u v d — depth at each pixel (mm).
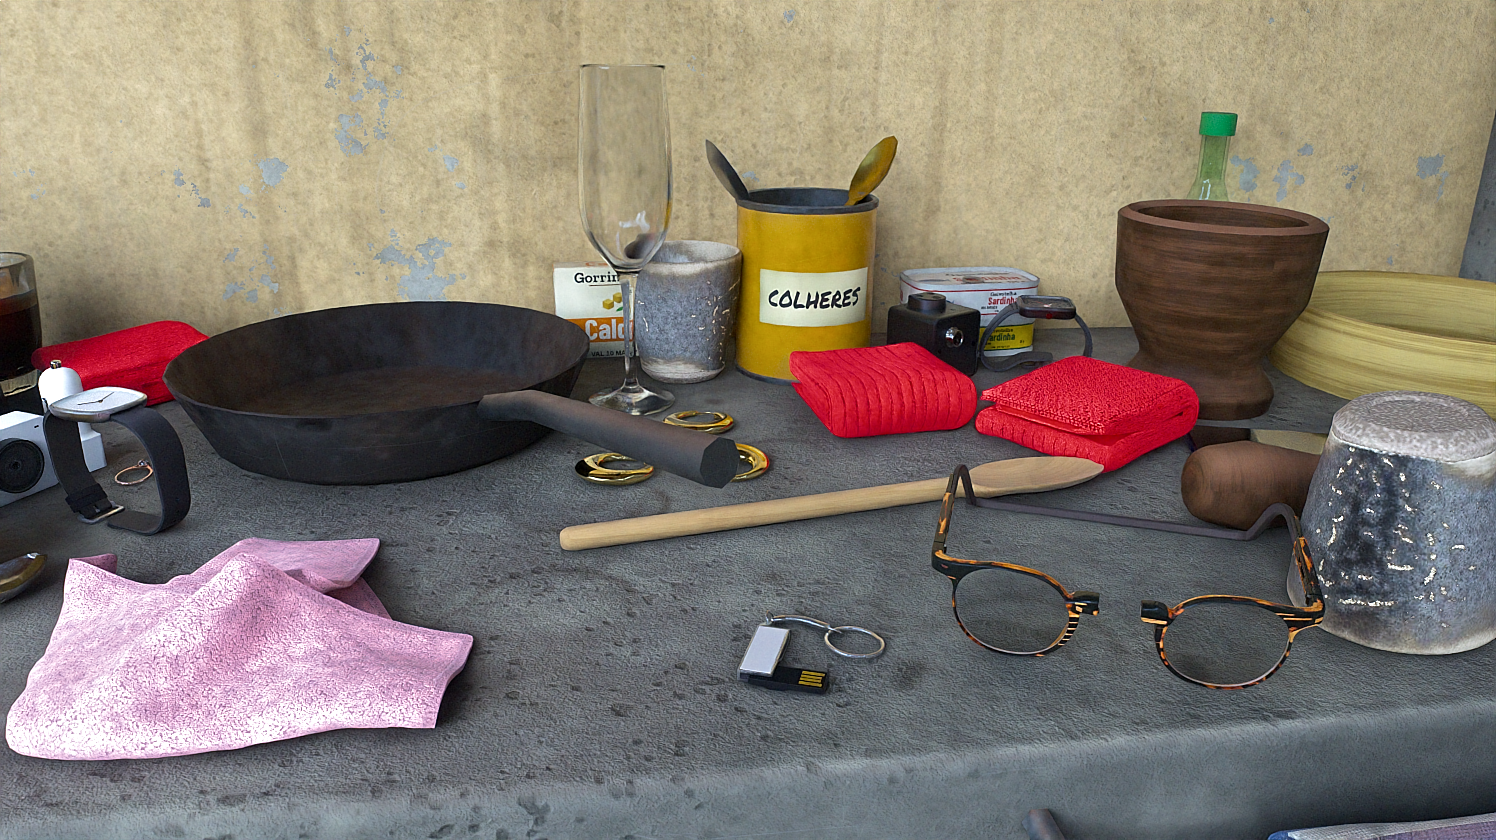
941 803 363
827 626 429
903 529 526
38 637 421
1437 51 875
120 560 485
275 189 787
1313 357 750
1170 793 376
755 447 630
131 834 324
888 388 636
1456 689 396
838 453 622
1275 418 689
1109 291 910
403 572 478
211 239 793
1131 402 605
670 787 347
